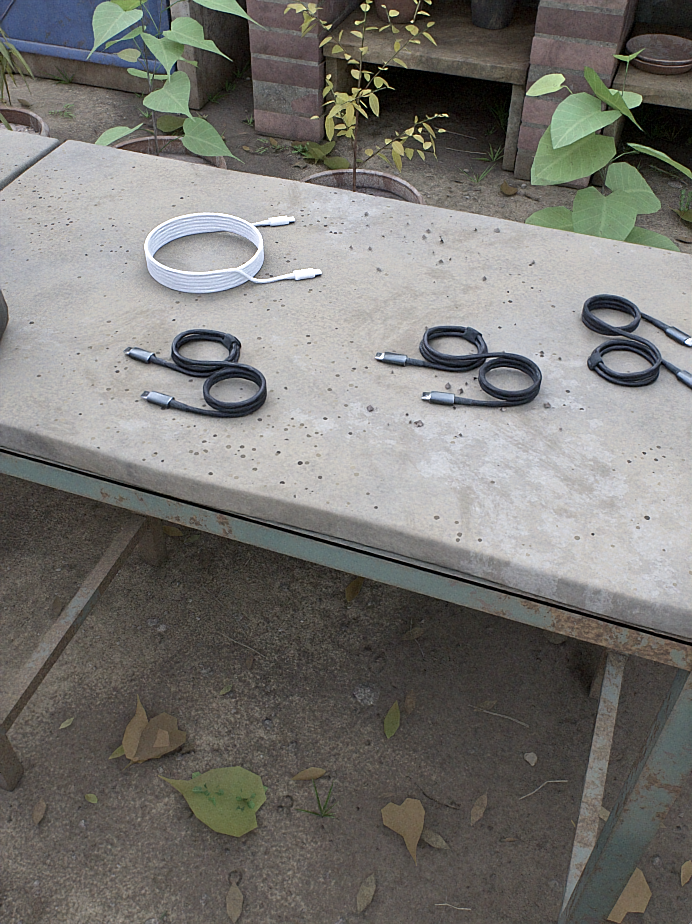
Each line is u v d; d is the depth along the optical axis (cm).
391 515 63.3
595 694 138.6
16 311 80.5
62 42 294.1
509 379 74.3
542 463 67.3
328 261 87.0
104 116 289.2
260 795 126.7
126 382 73.5
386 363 75.7
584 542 61.8
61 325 79.1
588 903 89.4
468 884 119.7
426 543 62.4
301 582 155.5
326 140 278.0
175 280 82.4
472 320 80.2
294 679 141.7
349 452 67.9
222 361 73.2
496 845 123.5
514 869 121.1
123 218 92.4
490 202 251.4
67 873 120.3
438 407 71.7
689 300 82.8
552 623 63.1
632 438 69.3
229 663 143.8
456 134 281.7
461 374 74.7
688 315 81.1
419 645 145.8
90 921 116.0
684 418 71.1
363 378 74.2
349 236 90.3
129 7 122.8
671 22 274.4
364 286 83.9
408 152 119.5
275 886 119.3
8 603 151.8
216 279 82.0
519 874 120.6
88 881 119.6
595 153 106.5
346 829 124.8
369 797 128.0
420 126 285.9
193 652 145.2
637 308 79.5
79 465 70.0
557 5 227.2
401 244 89.3
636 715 137.8
